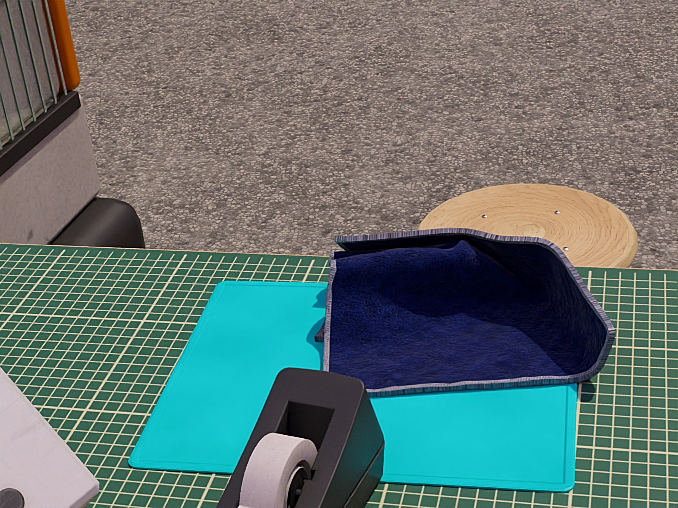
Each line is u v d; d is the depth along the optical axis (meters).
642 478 0.642
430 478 0.655
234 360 0.768
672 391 0.704
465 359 0.740
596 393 0.709
